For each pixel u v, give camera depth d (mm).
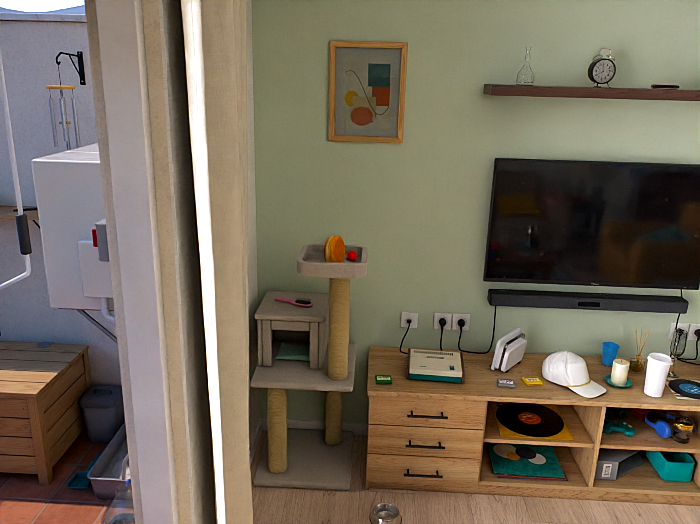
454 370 2636
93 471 2653
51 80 2705
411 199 2785
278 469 2783
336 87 2643
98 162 1973
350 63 2610
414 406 2586
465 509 2642
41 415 2634
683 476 2725
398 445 2647
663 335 2922
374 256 2875
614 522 2589
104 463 2755
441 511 2626
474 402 2566
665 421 2685
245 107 1869
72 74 2693
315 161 2755
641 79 2581
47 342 3035
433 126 2682
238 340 1860
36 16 2608
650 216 2675
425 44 2582
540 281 2790
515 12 2528
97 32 1563
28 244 1789
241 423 1944
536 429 2722
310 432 3110
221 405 1888
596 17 2518
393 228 2830
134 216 1654
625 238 2710
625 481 2730
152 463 1891
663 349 2943
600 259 2745
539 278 2786
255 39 2611
